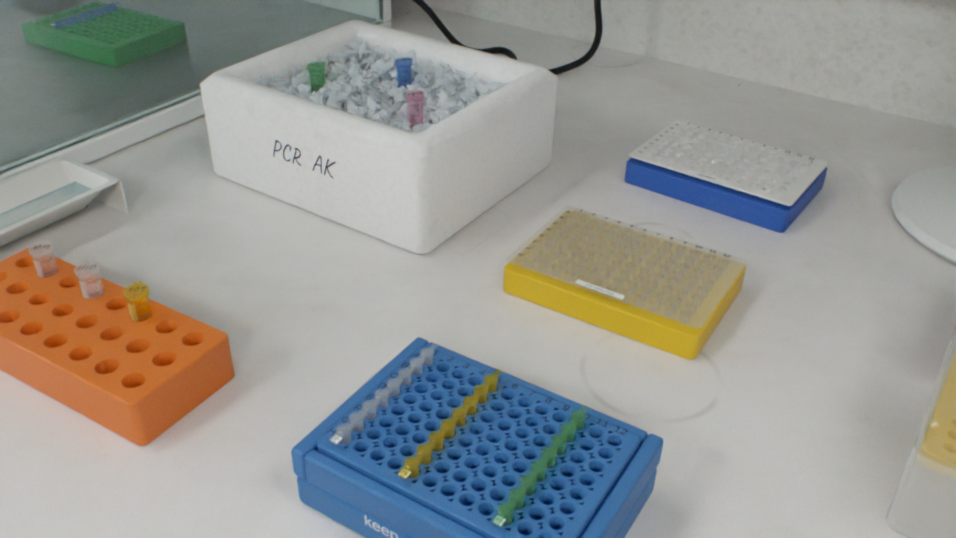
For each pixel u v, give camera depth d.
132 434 0.422
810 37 0.794
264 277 0.547
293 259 0.565
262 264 0.560
